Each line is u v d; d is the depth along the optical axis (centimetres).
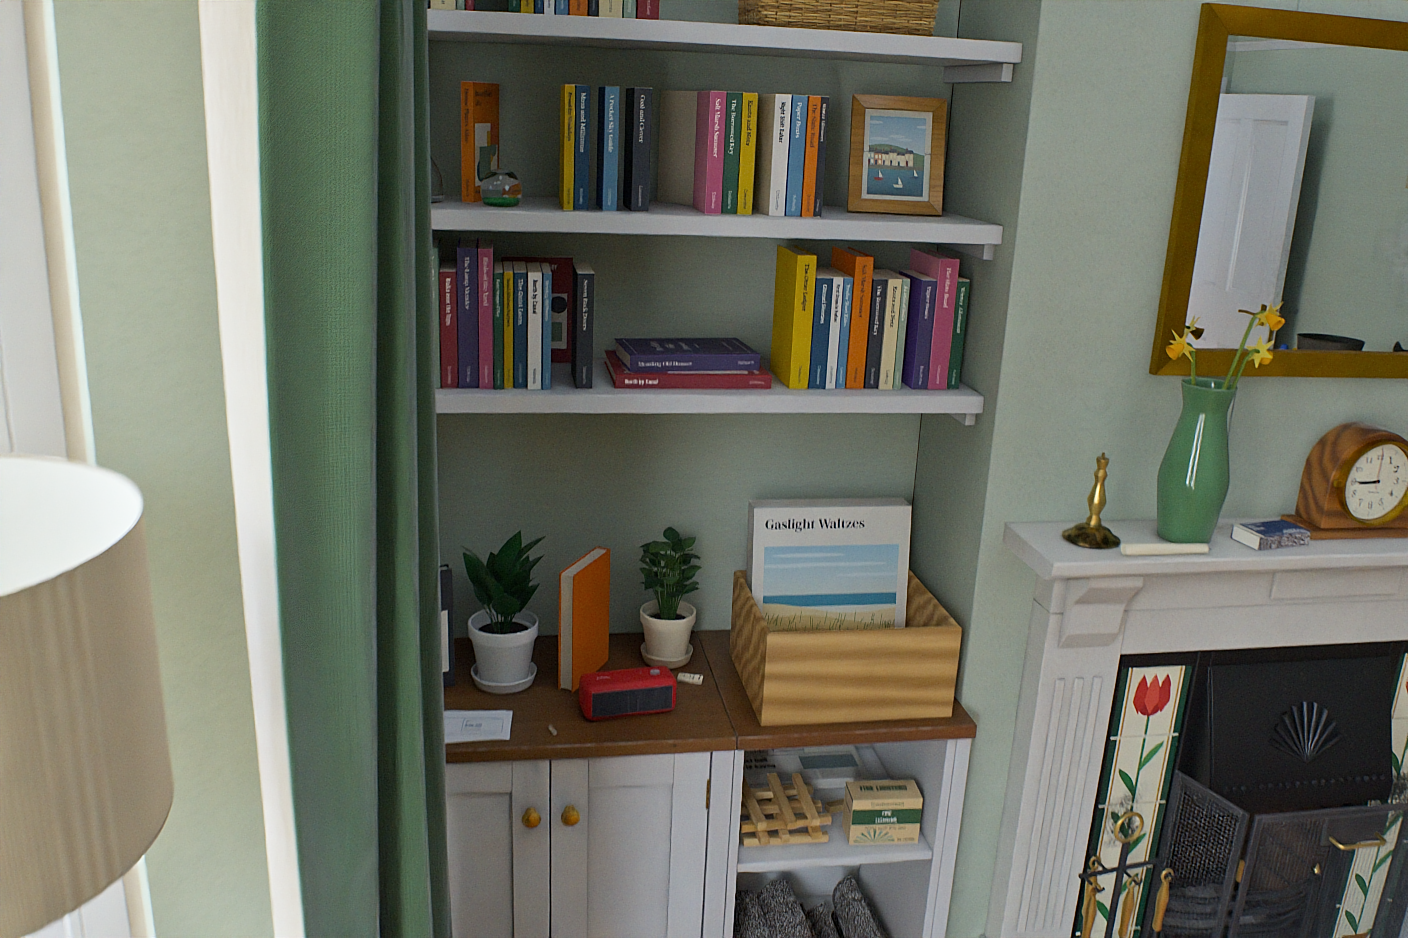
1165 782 235.6
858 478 246.0
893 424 243.7
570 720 211.1
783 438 240.7
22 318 109.8
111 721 77.8
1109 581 204.1
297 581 84.2
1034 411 208.6
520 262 207.0
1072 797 226.1
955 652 214.2
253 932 137.0
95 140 104.5
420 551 111.3
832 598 232.5
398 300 87.1
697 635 248.2
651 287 227.0
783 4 193.0
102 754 77.1
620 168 219.4
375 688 91.3
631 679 212.6
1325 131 200.0
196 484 119.5
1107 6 189.3
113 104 104.9
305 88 76.9
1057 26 188.9
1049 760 221.8
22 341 110.3
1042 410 208.8
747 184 198.0
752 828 223.1
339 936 93.5
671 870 216.1
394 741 97.7
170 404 115.5
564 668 220.6
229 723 128.5
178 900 128.6
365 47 78.1
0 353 109.2
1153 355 207.1
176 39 107.7
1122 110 194.9
